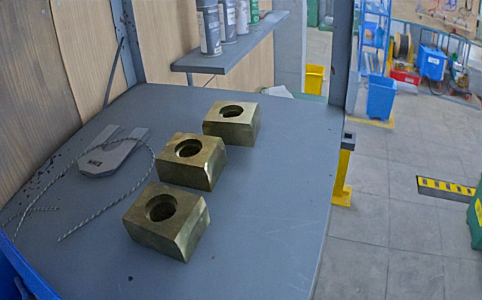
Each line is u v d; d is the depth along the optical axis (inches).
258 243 11.11
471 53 221.20
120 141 17.53
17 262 4.98
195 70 29.36
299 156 15.14
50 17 14.33
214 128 15.88
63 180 14.77
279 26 66.63
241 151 15.81
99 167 15.03
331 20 229.14
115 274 10.03
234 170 14.63
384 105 111.65
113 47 21.44
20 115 13.87
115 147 17.04
